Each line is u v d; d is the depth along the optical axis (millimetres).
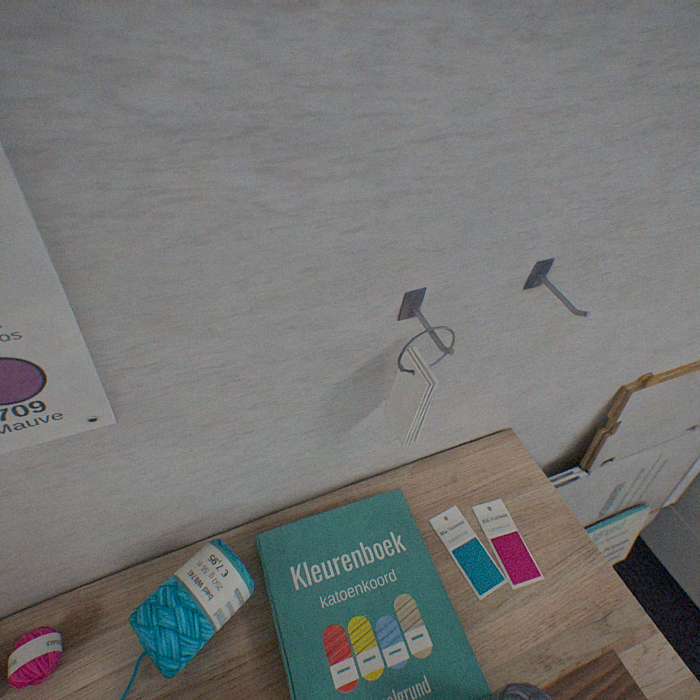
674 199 576
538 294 605
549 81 391
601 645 671
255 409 538
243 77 299
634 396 960
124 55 269
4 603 607
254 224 372
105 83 274
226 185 341
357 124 349
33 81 263
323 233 404
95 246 336
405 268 474
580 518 1265
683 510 1533
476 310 576
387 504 726
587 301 666
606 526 1341
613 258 615
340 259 432
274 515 727
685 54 430
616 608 702
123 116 288
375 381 597
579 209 519
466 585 696
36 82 264
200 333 427
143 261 357
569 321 687
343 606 635
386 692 584
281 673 608
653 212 578
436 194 424
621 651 670
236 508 682
